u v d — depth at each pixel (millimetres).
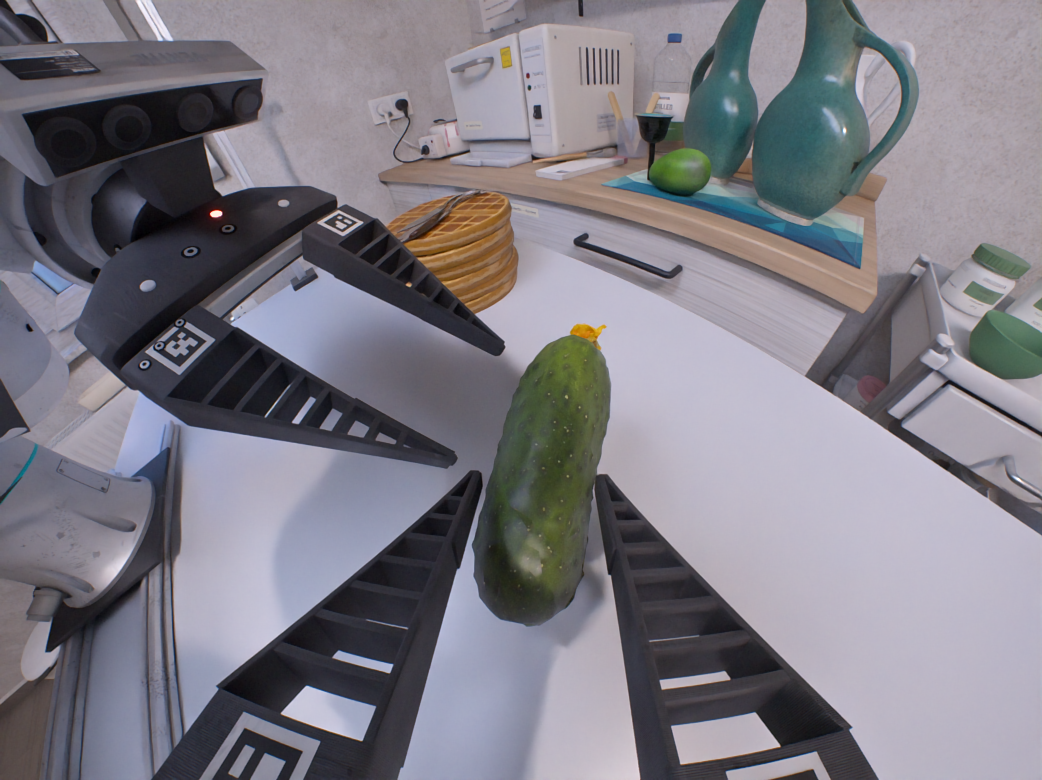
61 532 145
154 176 67
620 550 85
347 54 609
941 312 274
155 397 68
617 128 612
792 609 157
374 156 857
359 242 152
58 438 469
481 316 391
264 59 492
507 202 358
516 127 571
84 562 158
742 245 318
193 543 229
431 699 153
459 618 187
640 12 477
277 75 535
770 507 204
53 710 107
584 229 507
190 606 188
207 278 90
